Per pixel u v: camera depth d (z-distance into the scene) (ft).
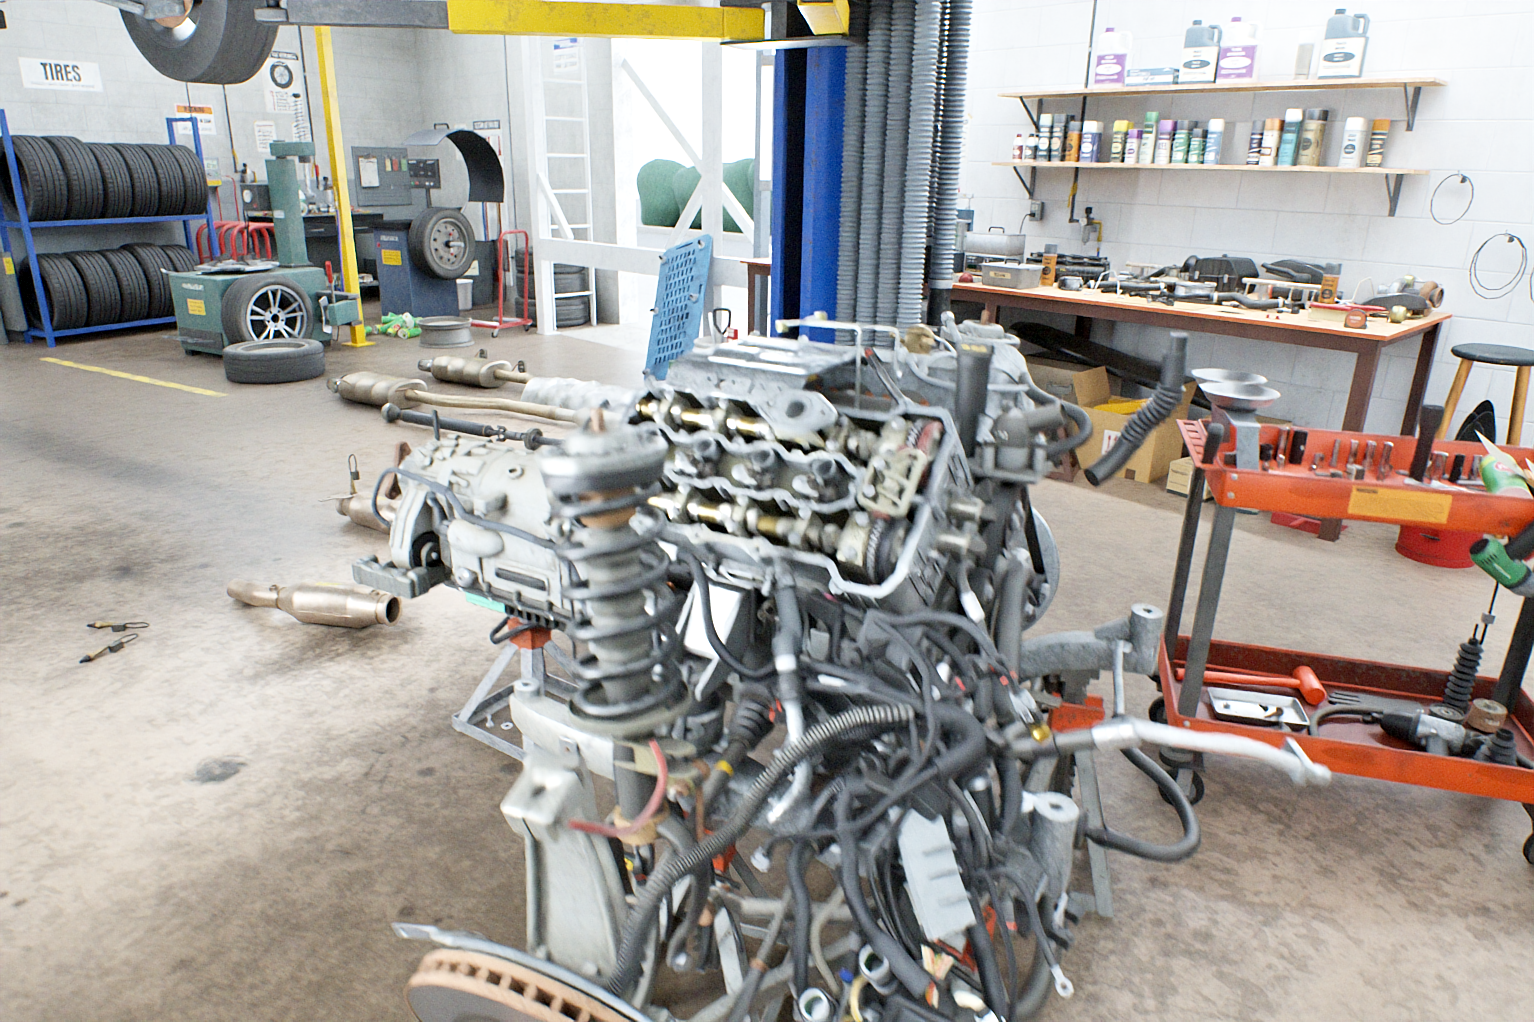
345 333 26.545
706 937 4.486
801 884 3.611
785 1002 5.380
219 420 17.387
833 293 11.707
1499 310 13.162
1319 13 13.931
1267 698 7.328
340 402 18.819
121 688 8.454
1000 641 3.976
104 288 24.636
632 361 23.194
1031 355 17.470
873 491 4.015
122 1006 5.232
